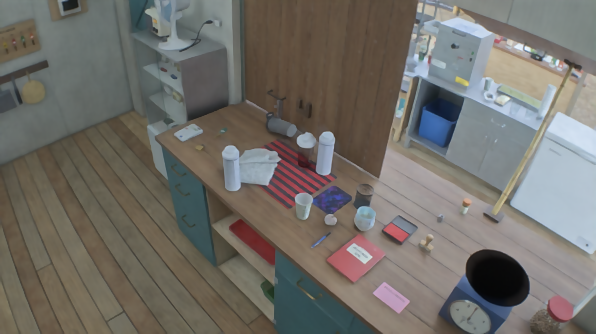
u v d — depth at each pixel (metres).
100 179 3.294
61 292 2.333
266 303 2.320
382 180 1.997
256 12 2.147
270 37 2.153
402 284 1.480
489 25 1.790
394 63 1.622
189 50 2.291
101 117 4.021
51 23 3.114
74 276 2.453
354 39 1.726
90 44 3.518
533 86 4.235
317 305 1.656
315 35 1.894
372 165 1.988
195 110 2.434
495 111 2.969
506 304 1.109
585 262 2.702
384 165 2.102
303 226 1.715
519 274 1.208
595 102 5.364
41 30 3.074
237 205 1.802
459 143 3.380
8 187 3.117
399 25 1.519
